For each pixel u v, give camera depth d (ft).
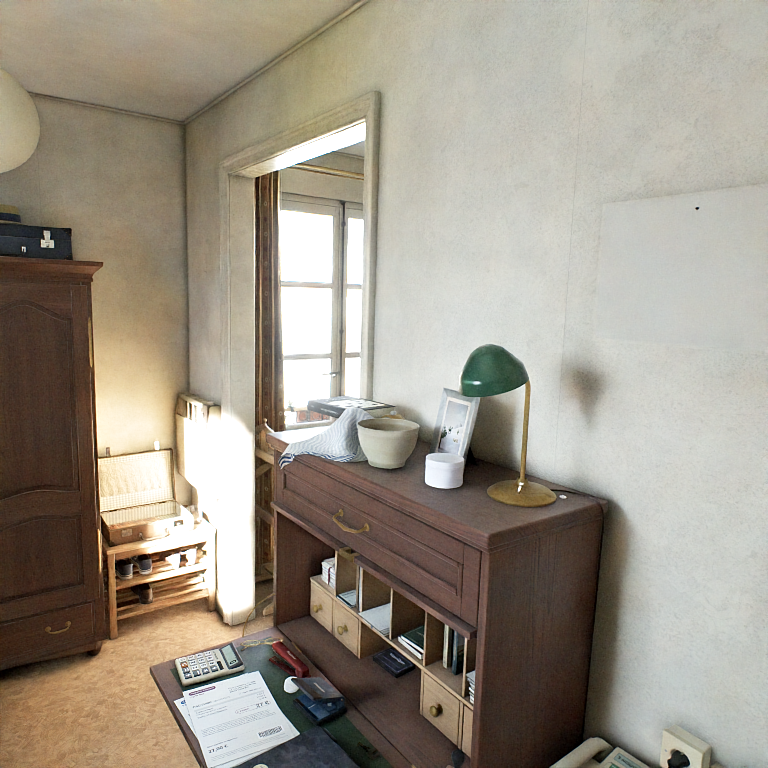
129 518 11.422
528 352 5.010
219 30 7.412
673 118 3.912
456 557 4.022
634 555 4.333
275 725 4.931
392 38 6.210
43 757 7.780
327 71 7.257
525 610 4.063
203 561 11.593
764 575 3.636
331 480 5.306
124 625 10.909
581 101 4.456
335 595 6.224
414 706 5.238
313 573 6.657
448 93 5.591
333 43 7.113
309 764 4.400
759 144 3.514
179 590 11.461
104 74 9.034
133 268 11.272
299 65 7.794
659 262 4.048
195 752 4.649
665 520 4.126
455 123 5.541
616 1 4.182
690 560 4.001
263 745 4.710
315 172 12.821
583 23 4.402
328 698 5.003
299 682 5.104
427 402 6.115
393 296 6.468
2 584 8.901
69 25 7.394
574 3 4.453
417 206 6.052
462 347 5.649
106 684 9.259
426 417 6.142
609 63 4.254
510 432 5.227
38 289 8.659
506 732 4.122
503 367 3.982
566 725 4.552
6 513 8.803
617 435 4.385
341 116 6.963
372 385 6.874
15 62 8.657
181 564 11.339
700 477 3.913
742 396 3.675
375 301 6.744
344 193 13.686
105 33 7.594
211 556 11.322
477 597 3.882
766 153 3.487
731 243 3.672
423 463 5.233
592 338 4.504
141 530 10.592
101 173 10.745
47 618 9.383
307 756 4.476
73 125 10.393
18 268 8.496
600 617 4.599
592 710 4.711
